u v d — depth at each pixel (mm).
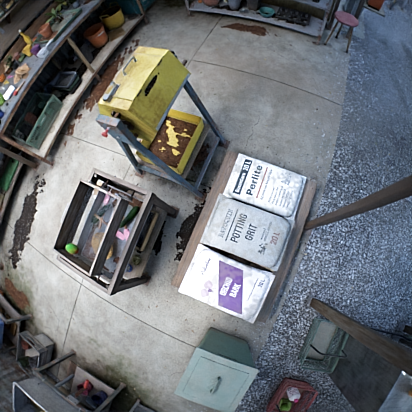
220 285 1483
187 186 1731
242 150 2042
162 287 1849
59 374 1705
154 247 1927
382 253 1724
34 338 1612
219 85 2221
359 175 1899
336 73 2153
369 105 2039
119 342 1765
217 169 2024
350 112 2038
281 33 2344
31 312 1884
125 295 1858
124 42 2552
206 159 1915
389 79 2099
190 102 2204
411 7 2466
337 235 1809
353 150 1950
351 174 1905
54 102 2019
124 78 987
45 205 2129
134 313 1817
